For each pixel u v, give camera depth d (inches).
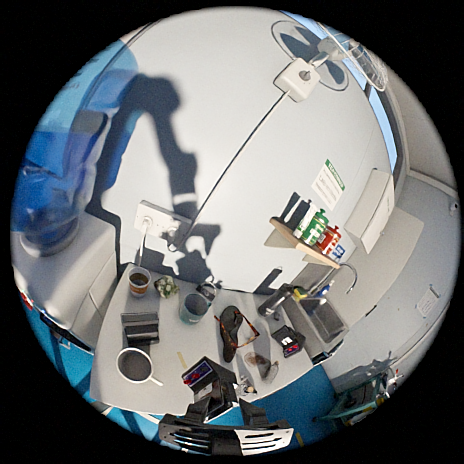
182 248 17.32
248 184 15.19
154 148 10.57
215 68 6.91
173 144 10.98
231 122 11.14
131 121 8.01
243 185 15.12
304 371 11.71
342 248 28.30
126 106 6.70
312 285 32.67
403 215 17.54
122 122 7.61
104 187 10.43
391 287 27.18
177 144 11.10
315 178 16.66
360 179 18.84
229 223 17.16
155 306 13.21
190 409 2.06
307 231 15.14
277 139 13.00
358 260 29.58
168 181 12.81
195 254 18.29
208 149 12.21
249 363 11.75
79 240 6.31
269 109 10.85
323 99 10.15
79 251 5.76
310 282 31.15
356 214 21.42
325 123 12.35
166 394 4.61
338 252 28.53
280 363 12.78
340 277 33.32
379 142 14.85
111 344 5.82
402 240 17.10
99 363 3.23
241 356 12.45
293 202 17.83
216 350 12.06
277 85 8.71
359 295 25.06
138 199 12.69
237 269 21.65
